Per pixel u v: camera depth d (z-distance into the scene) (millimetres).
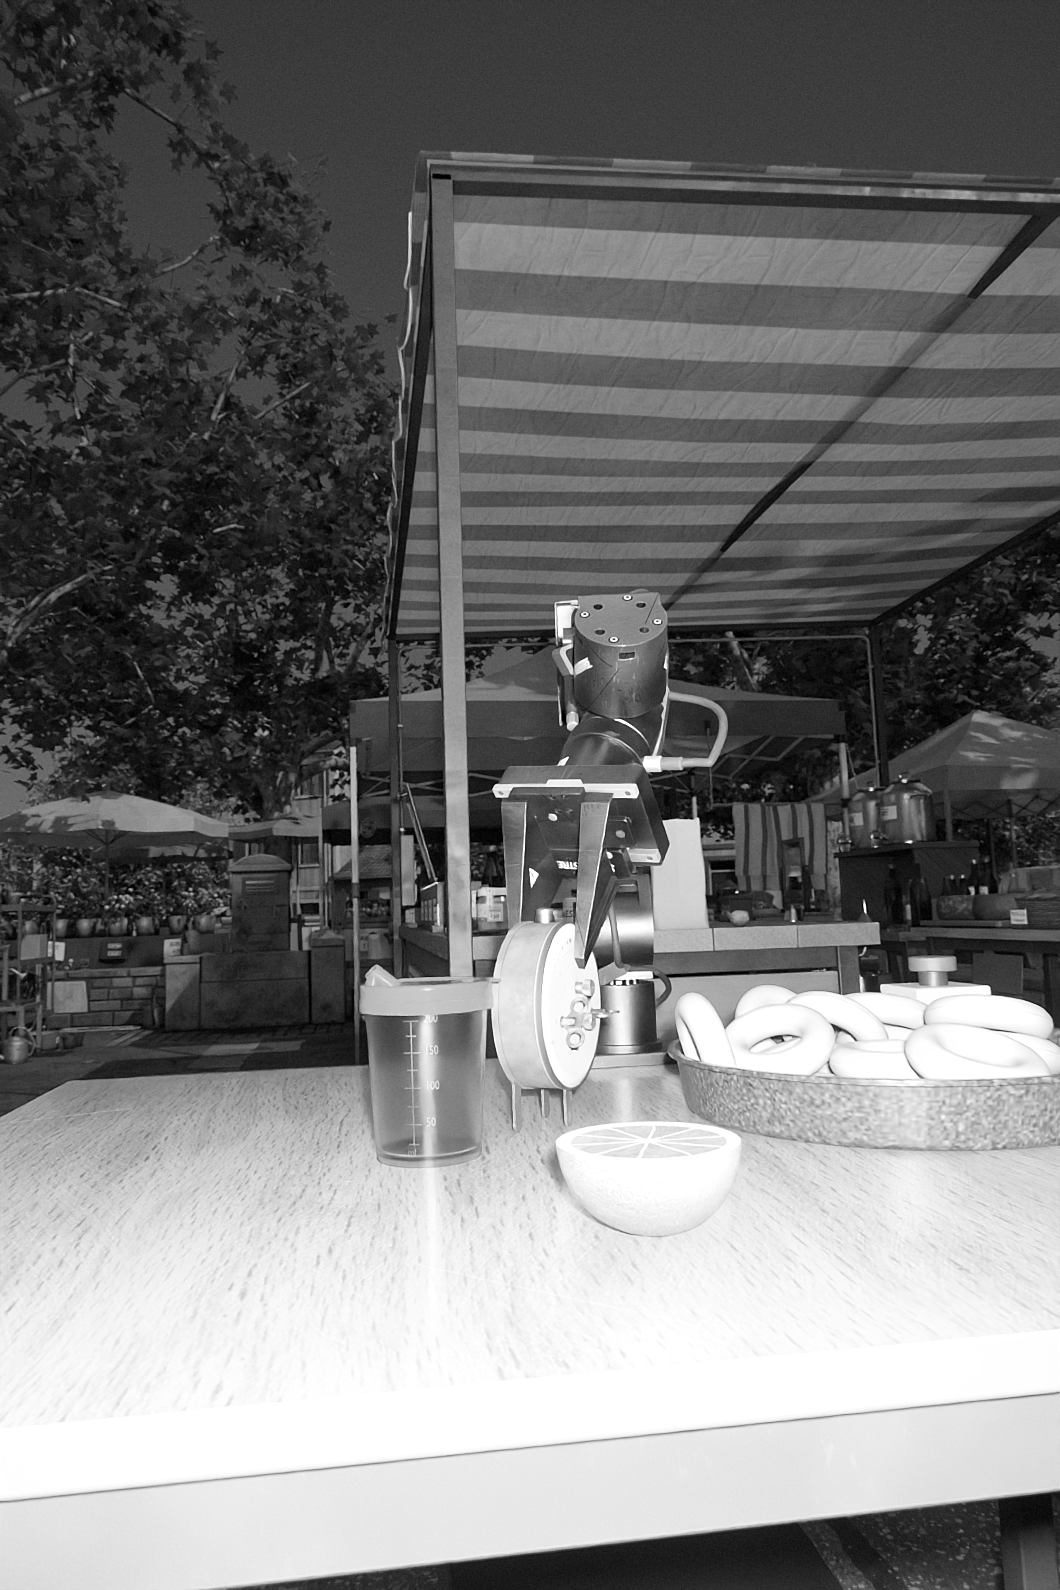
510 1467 303
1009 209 2130
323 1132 649
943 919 3657
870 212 2153
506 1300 358
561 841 695
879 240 2239
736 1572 629
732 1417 304
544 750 8966
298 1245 426
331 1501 296
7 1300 373
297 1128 664
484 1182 516
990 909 3392
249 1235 441
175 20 9215
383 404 12826
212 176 11035
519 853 671
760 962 1925
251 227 11675
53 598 11012
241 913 9326
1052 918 3090
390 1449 290
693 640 5373
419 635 5148
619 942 880
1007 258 2301
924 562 4544
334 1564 294
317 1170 551
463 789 1800
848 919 5167
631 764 706
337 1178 533
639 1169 398
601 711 706
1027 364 2764
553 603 4697
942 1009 660
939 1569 1430
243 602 12379
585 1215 455
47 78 11365
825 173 2035
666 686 760
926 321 2528
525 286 2322
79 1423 281
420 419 2852
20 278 7118
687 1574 629
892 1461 318
